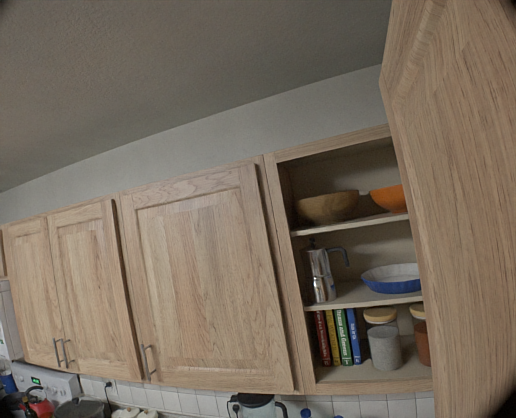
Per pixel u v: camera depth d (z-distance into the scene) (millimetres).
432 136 223
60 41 621
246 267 873
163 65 828
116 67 785
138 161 1425
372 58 992
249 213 868
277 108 1180
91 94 900
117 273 1046
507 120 112
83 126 1131
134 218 1020
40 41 599
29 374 1648
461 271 209
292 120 1157
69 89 838
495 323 152
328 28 780
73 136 1209
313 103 1129
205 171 945
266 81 1051
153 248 990
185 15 638
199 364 928
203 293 919
